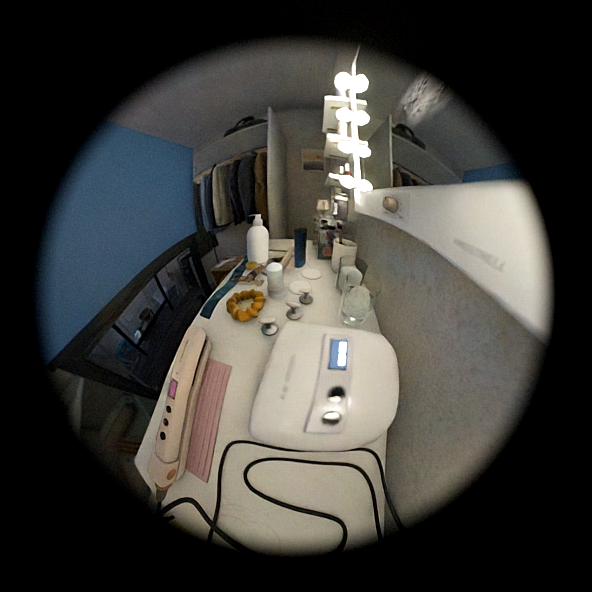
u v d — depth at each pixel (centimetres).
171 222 32.2
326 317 26.6
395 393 6.9
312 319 26.3
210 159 46.2
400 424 5.2
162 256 33.8
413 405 5.5
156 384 38.6
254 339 22.7
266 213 78.2
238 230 134.9
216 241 134.8
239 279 35.8
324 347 12.1
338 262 36.7
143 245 19.4
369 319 25.4
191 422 6.3
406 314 15.4
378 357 10.7
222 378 15.5
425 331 9.5
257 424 6.2
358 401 7.2
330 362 10.7
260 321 22.4
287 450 6.5
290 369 10.6
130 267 14.8
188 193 33.5
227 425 8.9
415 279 13.2
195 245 59.5
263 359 19.7
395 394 6.8
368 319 25.5
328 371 10.1
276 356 11.7
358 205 27.1
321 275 38.7
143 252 20.5
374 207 18.1
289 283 35.7
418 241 10.9
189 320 114.7
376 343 12.4
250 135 29.7
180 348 13.4
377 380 8.5
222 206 74.6
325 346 12.2
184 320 113.7
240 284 35.9
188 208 39.9
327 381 9.3
